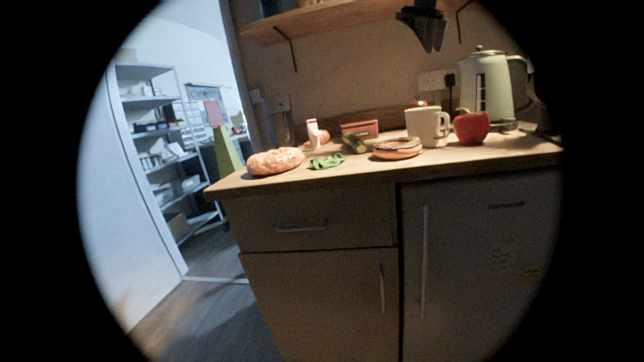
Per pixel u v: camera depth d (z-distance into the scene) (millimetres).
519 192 413
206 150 2313
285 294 604
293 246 534
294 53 854
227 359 915
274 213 507
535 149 353
